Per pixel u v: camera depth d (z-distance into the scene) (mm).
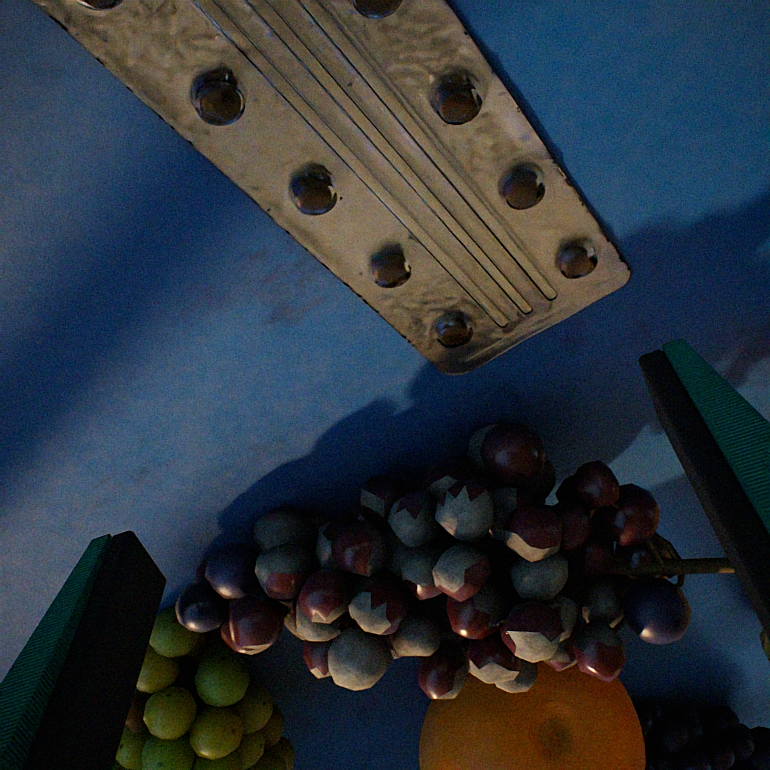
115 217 165
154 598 84
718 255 207
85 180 159
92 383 194
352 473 238
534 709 292
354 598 217
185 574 255
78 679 70
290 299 189
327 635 228
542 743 289
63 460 210
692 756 393
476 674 217
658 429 253
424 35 152
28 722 66
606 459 259
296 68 151
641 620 219
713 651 382
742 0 161
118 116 151
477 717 291
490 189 178
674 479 275
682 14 160
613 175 183
